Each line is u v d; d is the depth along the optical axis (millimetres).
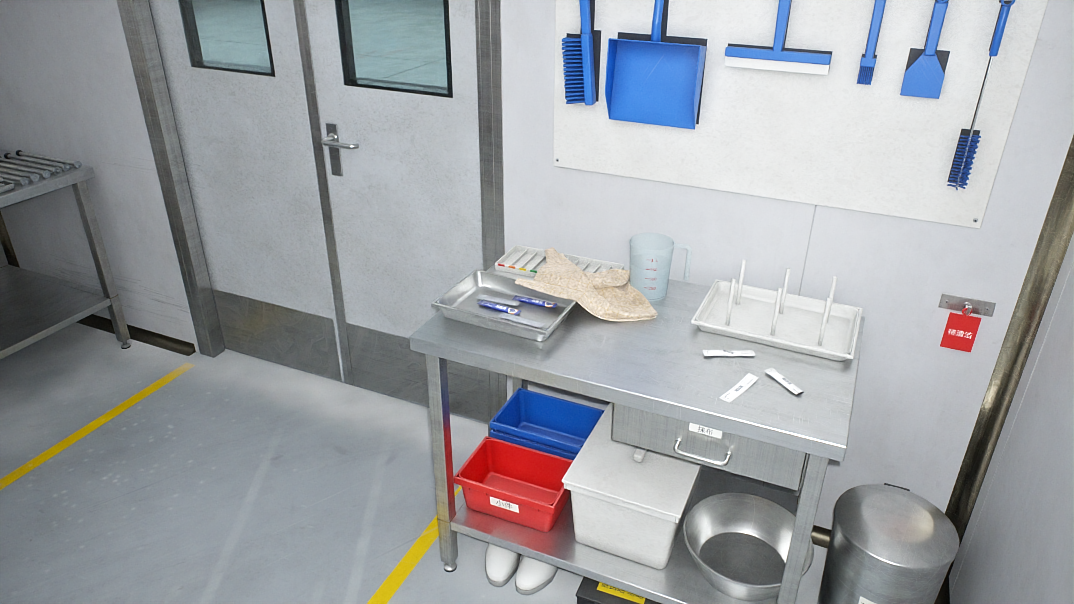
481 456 2222
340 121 2490
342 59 2392
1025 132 1663
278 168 2690
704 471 2302
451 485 2070
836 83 1767
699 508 2038
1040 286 1770
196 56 2641
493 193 2287
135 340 3328
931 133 1730
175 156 2829
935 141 1734
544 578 2139
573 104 2056
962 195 1759
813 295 2019
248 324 3124
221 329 3212
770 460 1592
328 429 2787
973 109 1676
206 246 3026
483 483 2240
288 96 2535
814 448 1502
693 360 1742
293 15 2389
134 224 3055
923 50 1667
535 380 1723
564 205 2211
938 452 2063
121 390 2993
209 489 2501
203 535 2322
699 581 1932
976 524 1968
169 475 2560
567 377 1682
